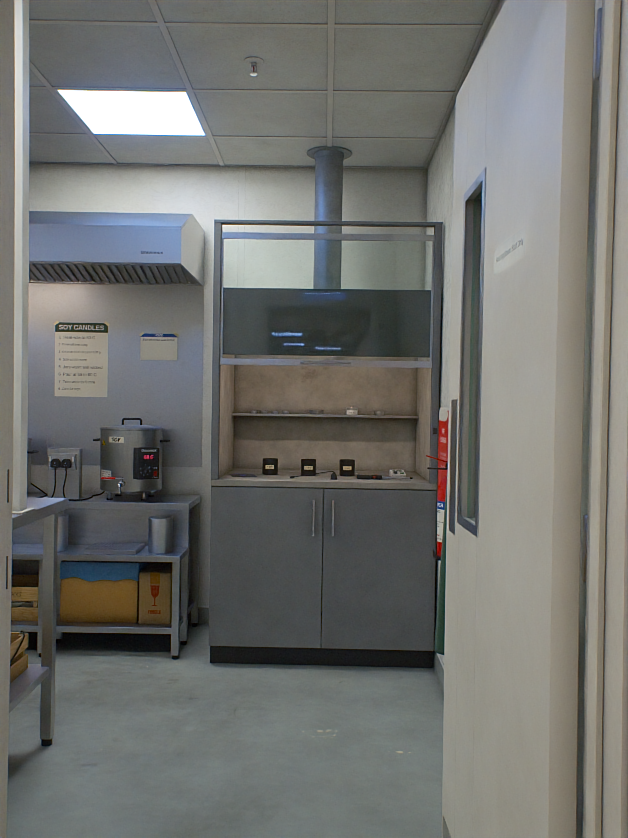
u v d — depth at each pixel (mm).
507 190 1544
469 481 1941
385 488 3882
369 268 4615
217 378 3888
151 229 3911
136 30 2982
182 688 3626
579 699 1738
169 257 3911
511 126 1525
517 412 1445
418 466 4445
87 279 4566
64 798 2619
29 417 4665
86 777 2764
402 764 2897
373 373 4595
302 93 3540
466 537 1858
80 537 4297
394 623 3893
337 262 4313
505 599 1508
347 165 4573
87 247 3918
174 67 3296
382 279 4614
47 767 2836
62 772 2799
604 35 1166
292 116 3820
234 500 3898
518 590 1422
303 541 3895
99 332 4647
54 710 3042
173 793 2658
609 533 1136
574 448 1238
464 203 1930
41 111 3826
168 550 4092
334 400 4602
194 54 3170
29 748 2989
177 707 3400
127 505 4259
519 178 1462
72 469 4335
